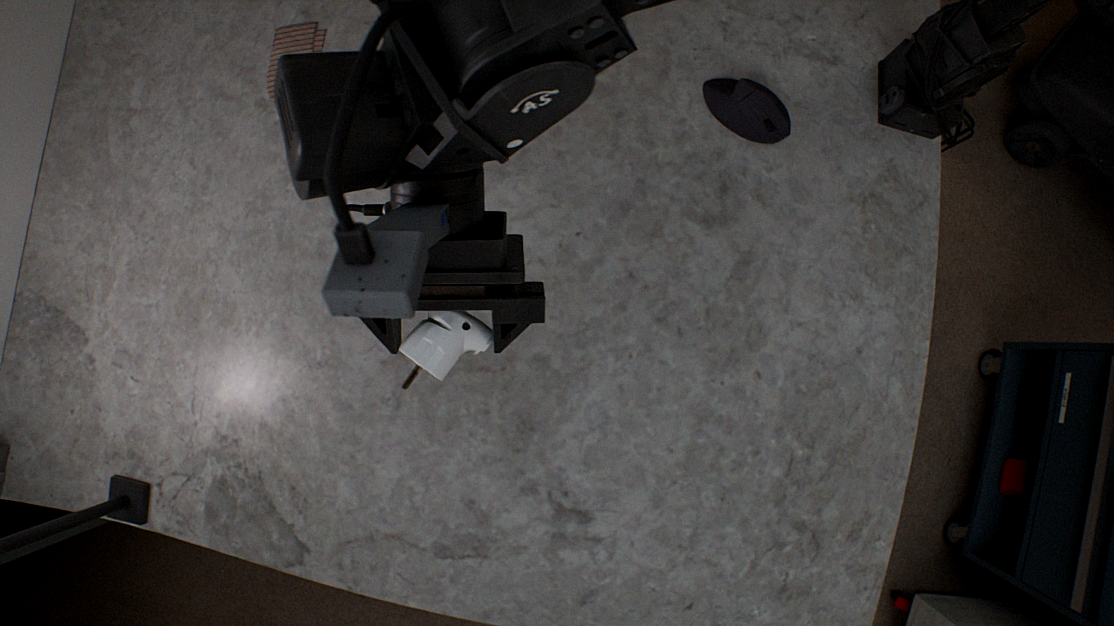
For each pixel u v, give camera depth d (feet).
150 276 1.982
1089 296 4.425
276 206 1.988
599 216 1.977
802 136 1.984
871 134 1.984
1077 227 4.452
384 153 0.760
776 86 1.993
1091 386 3.031
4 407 1.965
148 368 1.967
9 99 1.865
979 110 4.501
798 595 1.918
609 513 1.937
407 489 1.944
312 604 4.366
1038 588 3.094
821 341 1.955
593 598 1.925
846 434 1.941
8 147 1.885
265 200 1.989
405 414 1.955
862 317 1.957
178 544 4.391
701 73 1.996
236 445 1.953
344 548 1.936
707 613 1.919
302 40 2.000
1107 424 2.807
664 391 1.952
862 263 1.965
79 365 1.970
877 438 1.940
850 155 1.981
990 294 4.433
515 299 1.001
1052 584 3.006
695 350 1.957
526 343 1.962
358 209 1.031
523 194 1.981
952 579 4.334
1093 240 4.446
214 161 1.998
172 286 1.979
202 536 1.939
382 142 0.729
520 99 0.671
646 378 1.954
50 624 4.367
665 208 1.976
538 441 1.949
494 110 0.674
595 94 1.994
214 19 2.024
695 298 1.964
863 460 1.937
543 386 1.956
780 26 2.003
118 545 4.392
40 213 1.997
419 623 4.357
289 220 1.985
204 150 2.000
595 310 1.964
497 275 0.973
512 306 1.006
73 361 1.971
